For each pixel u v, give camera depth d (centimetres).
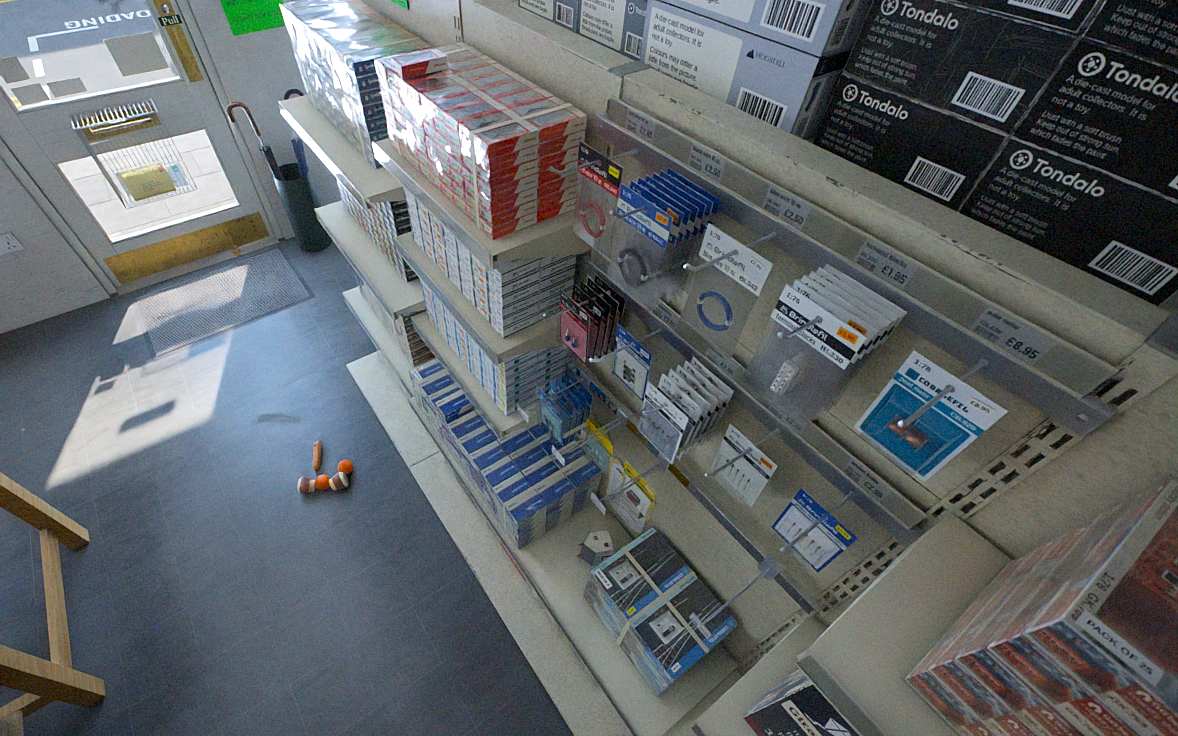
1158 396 44.7
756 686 87.9
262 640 183.1
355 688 174.0
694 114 71.2
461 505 196.6
